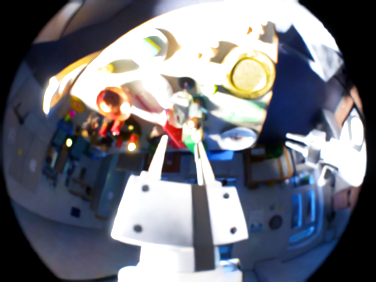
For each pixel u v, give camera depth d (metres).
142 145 0.983
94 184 2.382
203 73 0.378
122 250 1.493
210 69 0.358
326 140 0.707
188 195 0.076
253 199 1.698
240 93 0.415
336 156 0.076
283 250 0.835
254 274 0.712
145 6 0.386
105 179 2.340
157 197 0.070
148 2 0.350
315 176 1.326
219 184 0.109
